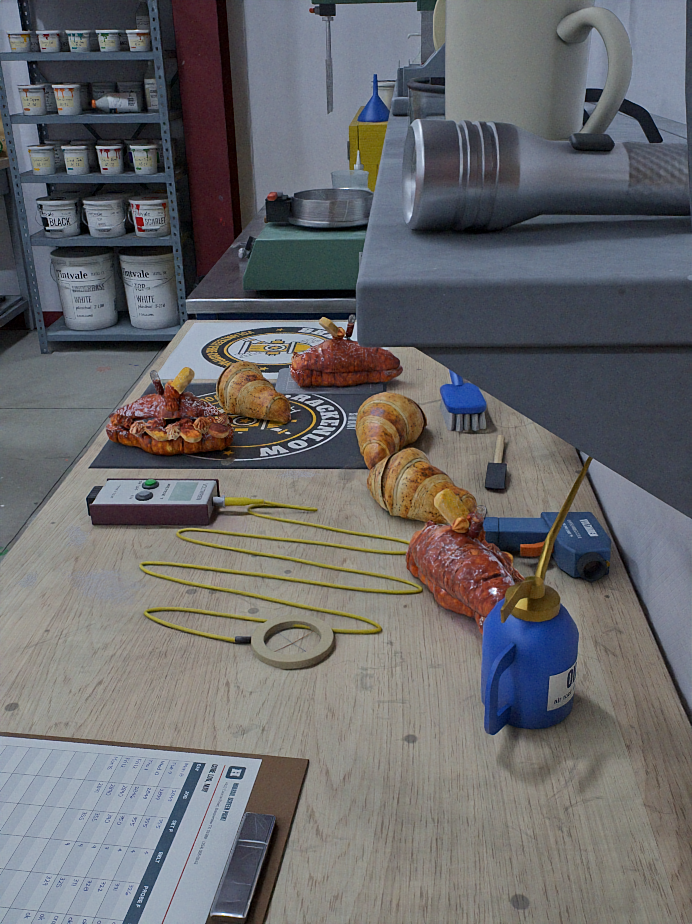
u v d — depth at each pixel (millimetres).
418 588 1009
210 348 1809
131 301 4803
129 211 4778
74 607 991
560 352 341
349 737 799
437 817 717
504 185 384
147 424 1335
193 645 925
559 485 1234
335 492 1228
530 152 386
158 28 4171
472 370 345
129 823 713
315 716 824
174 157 4714
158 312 4796
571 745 786
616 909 641
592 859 679
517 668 781
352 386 1591
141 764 770
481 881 663
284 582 1028
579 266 342
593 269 337
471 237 395
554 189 394
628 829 703
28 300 5095
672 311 329
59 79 4733
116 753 783
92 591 1019
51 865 680
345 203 2074
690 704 845
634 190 398
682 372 342
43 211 4565
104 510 1150
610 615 958
